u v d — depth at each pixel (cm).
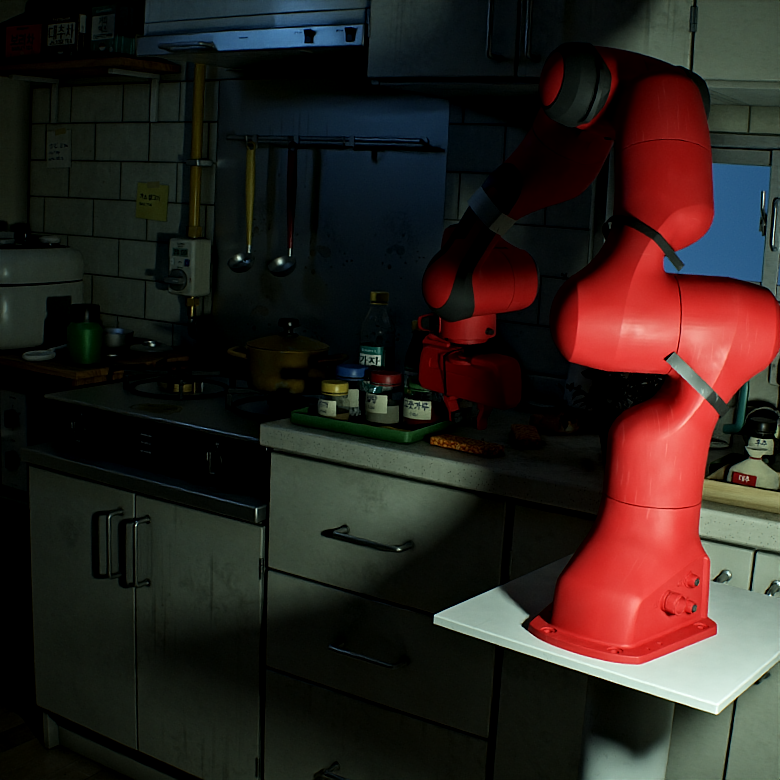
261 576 201.2
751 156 211.8
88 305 250.1
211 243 273.3
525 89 201.5
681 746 162.0
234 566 204.5
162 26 235.7
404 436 183.9
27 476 261.9
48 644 236.5
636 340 117.5
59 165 299.1
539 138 148.5
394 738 189.9
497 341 235.0
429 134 237.6
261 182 262.8
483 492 177.2
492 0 187.6
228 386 245.4
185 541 210.3
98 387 240.0
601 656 114.6
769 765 155.0
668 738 128.2
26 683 271.6
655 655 115.4
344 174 250.2
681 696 107.3
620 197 124.1
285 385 218.7
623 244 120.2
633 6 178.5
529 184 150.2
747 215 214.5
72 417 226.2
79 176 295.5
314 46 212.8
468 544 177.5
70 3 291.8
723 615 128.6
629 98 126.1
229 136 260.5
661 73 125.1
